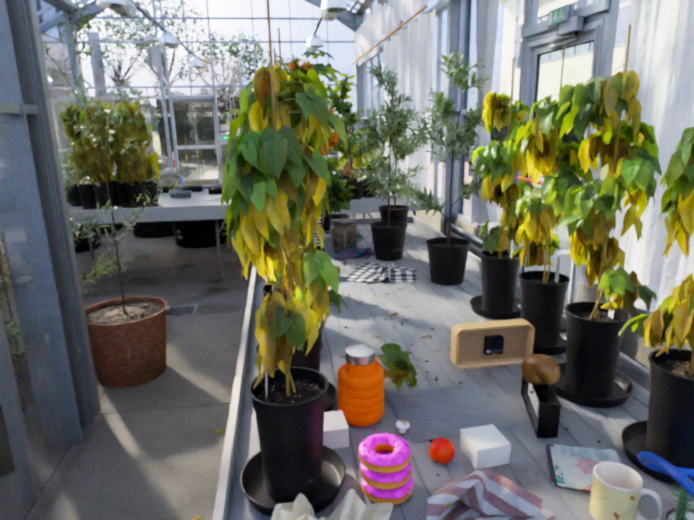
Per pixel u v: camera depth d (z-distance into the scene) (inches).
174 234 260.99
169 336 149.39
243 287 192.92
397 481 39.51
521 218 75.22
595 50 122.11
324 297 37.18
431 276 95.73
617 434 48.89
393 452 40.38
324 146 126.47
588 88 47.56
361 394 49.19
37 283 90.95
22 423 79.10
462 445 46.60
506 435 49.08
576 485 41.77
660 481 42.49
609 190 48.43
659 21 95.46
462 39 212.21
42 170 92.23
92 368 105.29
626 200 50.38
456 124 91.27
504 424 50.75
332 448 47.49
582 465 44.10
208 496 84.72
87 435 102.16
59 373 95.72
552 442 47.88
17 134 84.35
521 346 63.65
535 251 67.00
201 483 87.82
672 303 41.31
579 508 39.73
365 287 93.80
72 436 99.29
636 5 99.49
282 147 31.50
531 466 44.63
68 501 84.22
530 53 153.44
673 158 39.09
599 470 39.41
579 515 39.03
